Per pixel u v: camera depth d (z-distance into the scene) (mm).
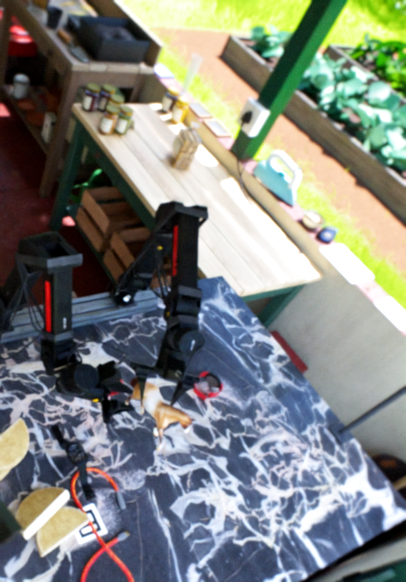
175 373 1111
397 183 4442
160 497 1251
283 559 1232
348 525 1335
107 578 1104
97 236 2874
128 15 2938
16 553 1089
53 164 3155
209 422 1427
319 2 1997
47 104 3562
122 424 1352
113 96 2485
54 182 3499
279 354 1665
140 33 2821
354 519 1351
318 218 2276
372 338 2104
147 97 2987
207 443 1382
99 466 1261
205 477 1317
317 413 1549
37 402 1328
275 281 2104
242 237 2239
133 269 1425
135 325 1584
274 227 2353
